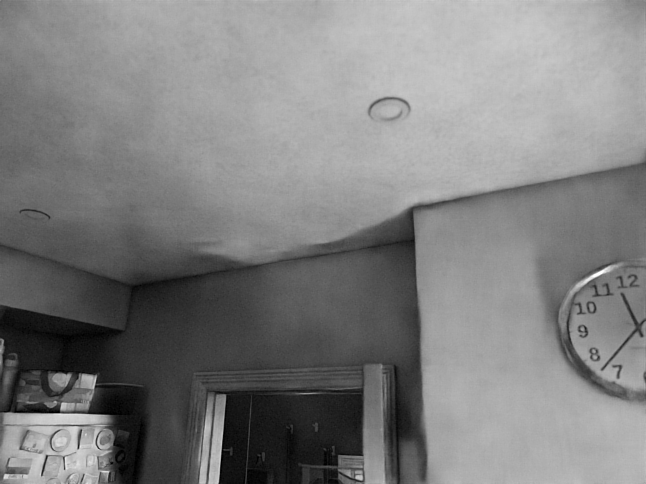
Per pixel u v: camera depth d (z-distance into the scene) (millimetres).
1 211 1527
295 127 1063
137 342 2211
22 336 2255
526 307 1198
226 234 1683
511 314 1210
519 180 1275
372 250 1777
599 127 1043
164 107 1002
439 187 1321
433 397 1234
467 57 851
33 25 798
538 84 915
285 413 2765
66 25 797
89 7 761
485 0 736
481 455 1137
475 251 1308
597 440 1039
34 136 1115
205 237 1714
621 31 789
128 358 2204
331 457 2507
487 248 1295
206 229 1642
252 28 796
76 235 1718
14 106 1008
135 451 1925
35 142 1139
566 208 1231
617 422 1033
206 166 1233
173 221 1581
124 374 2182
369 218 1530
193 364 2007
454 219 1368
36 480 1563
